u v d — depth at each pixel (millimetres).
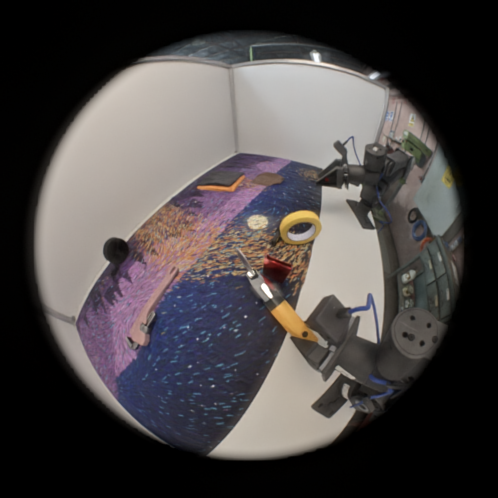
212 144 683
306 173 675
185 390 168
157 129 358
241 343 240
